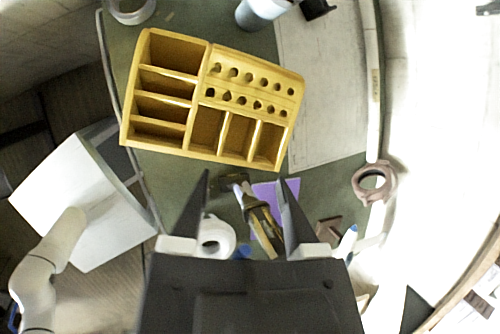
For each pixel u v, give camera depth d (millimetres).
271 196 636
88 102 1065
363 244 720
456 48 337
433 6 346
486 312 177
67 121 1050
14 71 515
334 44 529
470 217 387
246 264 92
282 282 89
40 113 926
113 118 714
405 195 665
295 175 649
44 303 230
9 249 1105
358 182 729
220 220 606
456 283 414
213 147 428
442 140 470
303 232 135
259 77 354
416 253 619
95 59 967
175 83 339
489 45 243
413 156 601
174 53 346
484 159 333
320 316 61
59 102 990
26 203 419
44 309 227
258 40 471
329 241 812
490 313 170
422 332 312
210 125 418
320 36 509
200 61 369
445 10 318
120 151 1014
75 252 526
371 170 717
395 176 617
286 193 167
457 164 427
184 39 307
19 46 373
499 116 271
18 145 947
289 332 55
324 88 570
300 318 61
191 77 325
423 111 519
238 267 93
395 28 511
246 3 335
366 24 504
